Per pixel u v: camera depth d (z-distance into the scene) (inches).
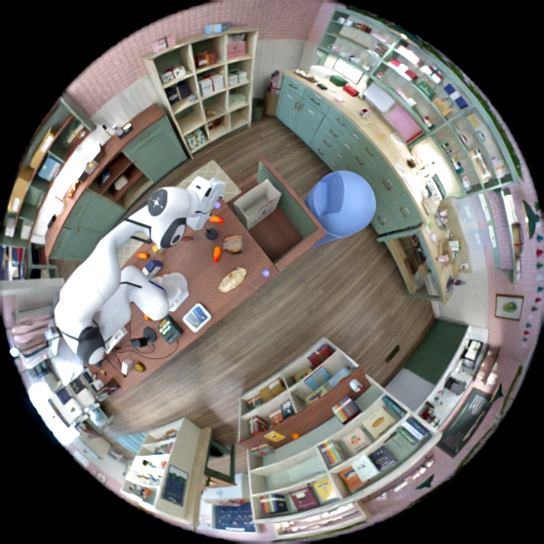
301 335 74.90
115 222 58.82
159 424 62.85
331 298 76.85
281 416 50.37
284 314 73.89
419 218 47.97
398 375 81.10
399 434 20.72
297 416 40.36
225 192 70.55
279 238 49.78
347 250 78.11
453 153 27.56
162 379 65.34
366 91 34.77
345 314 77.90
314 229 40.61
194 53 18.49
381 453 18.00
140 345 26.18
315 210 42.78
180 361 67.22
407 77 15.34
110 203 47.44
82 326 7.70
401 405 24.86
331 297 76.85
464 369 47.58
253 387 71.77
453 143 24.38
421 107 24.84
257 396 66.49
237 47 20.50
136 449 54.97
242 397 66.80
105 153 29.82
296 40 24.25
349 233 42.56
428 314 88.32
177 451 39.64
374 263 80.36
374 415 30.88
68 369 48.77
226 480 36.71
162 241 15.72
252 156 72.25
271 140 73.53
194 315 34.28
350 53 20.84
